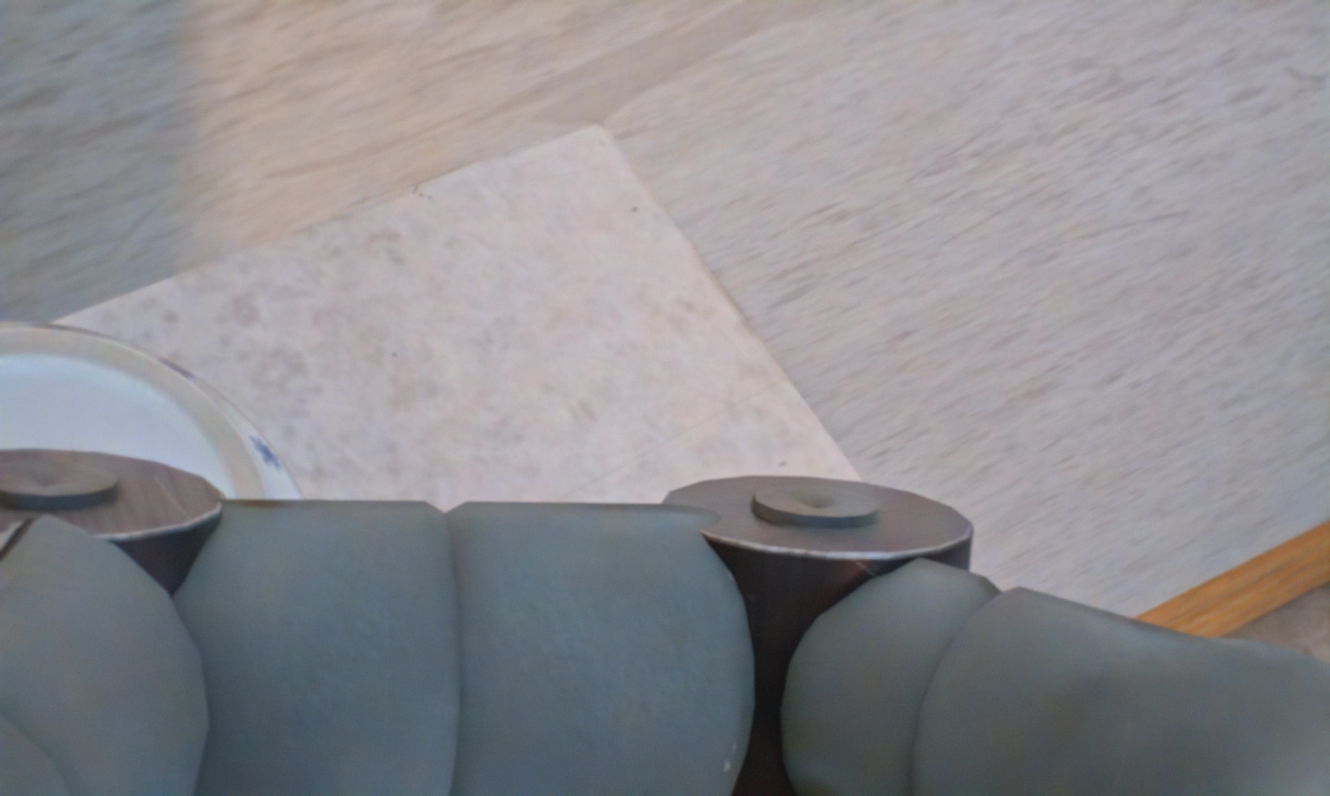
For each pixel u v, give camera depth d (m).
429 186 0.606
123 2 0.791
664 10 0.939
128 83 0.819
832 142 1.068
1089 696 0.150
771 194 1.073
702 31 0.961
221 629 0.154
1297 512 1.730
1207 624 1.770
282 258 0.591
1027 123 1.142
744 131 1.027
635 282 0.607
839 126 1.062
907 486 1.365
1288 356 1.512
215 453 0.447
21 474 0.158
